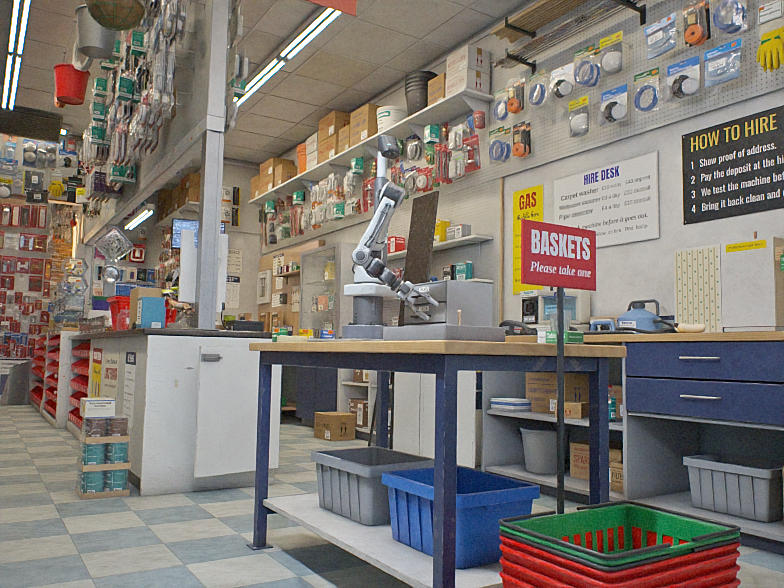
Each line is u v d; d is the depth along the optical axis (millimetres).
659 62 3764
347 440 5722
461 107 5150
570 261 1696
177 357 3516
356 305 2201
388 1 4799
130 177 5176
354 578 2206
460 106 5130
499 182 4879
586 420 3442
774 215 3181
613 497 3188
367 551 1904
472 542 1772
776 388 2551
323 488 2415
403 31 5243
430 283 2336
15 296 9391
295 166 7856
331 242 7203
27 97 6755
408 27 5177
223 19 3768
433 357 1627
